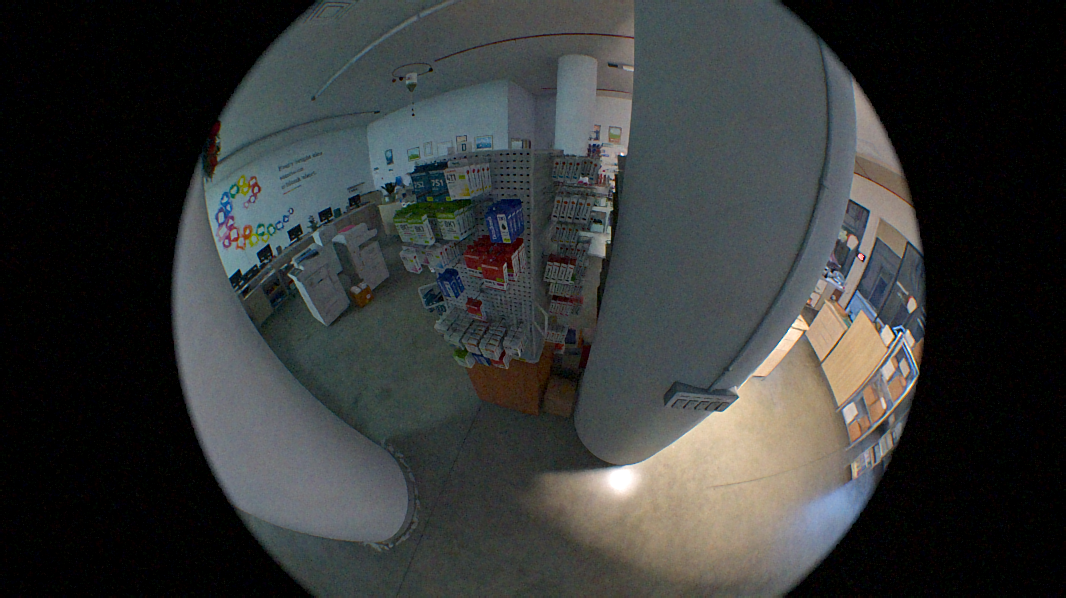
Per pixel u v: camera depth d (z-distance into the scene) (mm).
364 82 2131
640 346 754
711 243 437
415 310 2766
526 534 984
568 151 4254
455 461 1384
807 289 347
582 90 3337
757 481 985
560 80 3325
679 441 1508
